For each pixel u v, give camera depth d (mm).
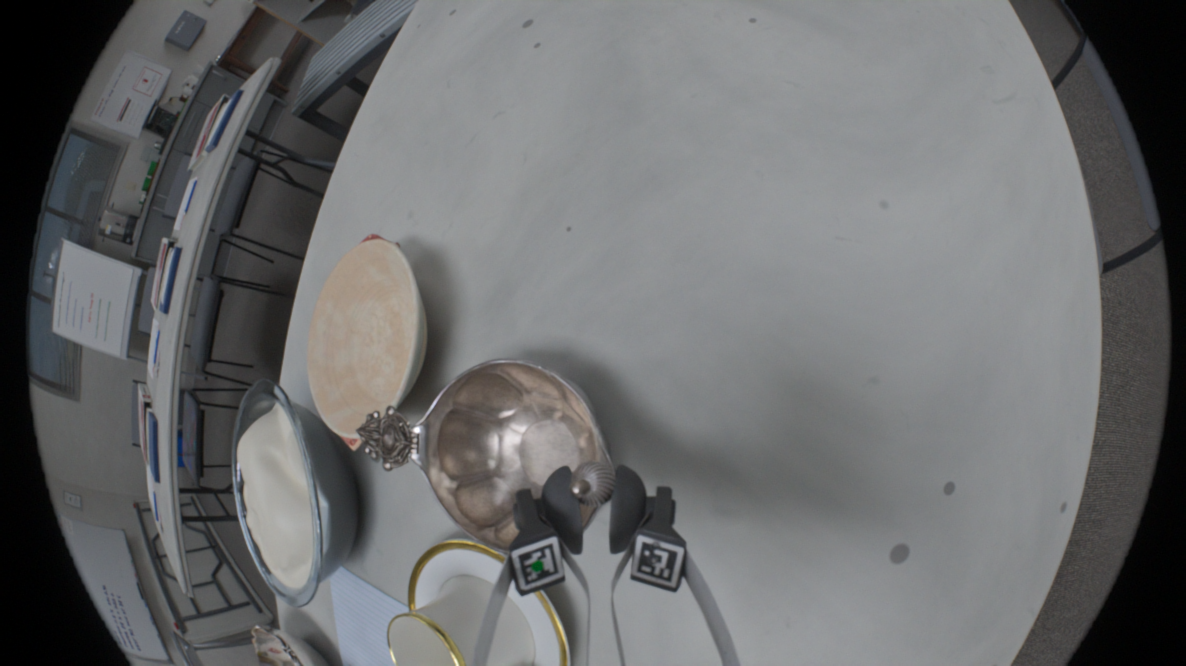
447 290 332
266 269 2033
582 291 283
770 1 259
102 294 1449
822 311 221
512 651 221
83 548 686
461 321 320
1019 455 155
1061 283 151
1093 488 463
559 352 282
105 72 820
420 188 370
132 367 1985
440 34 425
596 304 277
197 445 1332
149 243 1743
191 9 1517
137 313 2010
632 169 283
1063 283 151
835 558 194
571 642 245
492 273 315
